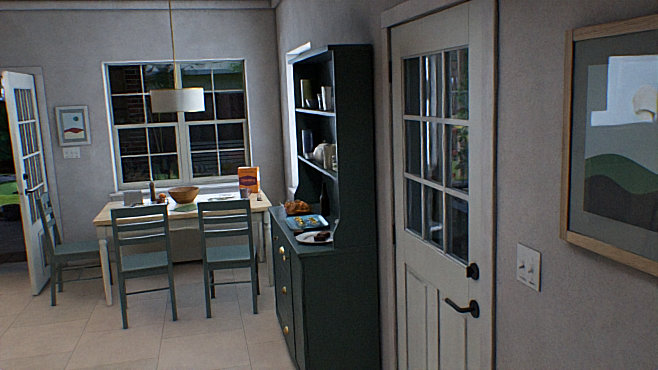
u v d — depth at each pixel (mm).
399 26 2501
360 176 2964
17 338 4209
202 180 6353
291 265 3325
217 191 6246
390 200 2756
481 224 1855
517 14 1582
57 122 5737
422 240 2450
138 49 5837
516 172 1652
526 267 1630
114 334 4210
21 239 7274
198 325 4313
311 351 3052
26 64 5611
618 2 1206
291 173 5899
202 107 5035
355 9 3134
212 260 4440
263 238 6455
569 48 1335
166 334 4173
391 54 2631
